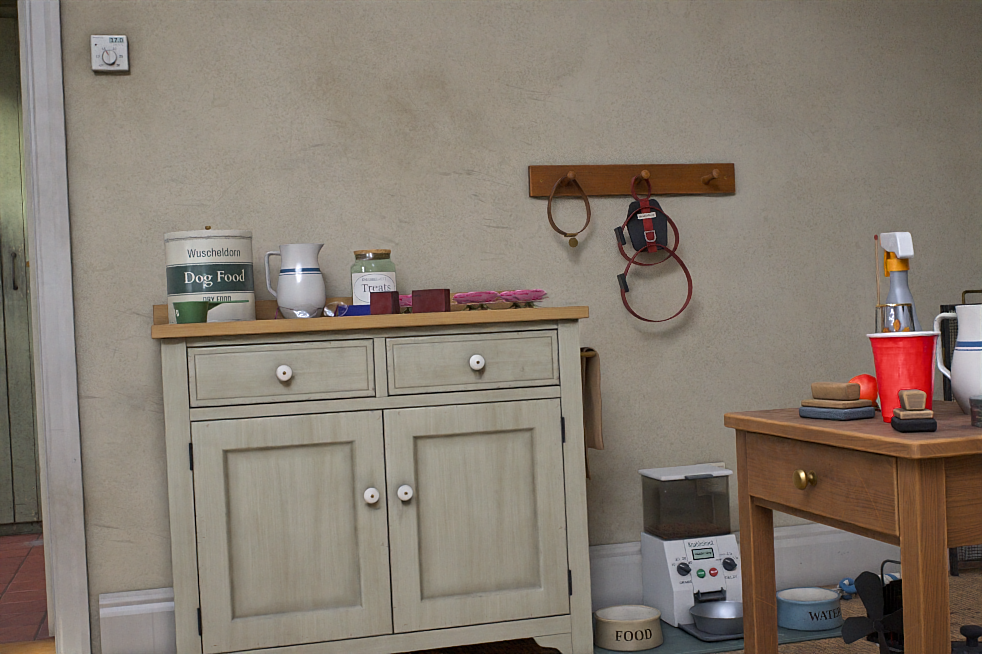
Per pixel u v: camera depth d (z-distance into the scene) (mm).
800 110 3310
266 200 2937
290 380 2505
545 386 2662
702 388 3234
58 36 2793
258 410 2489
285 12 2949
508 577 2631
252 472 2489
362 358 2543
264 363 2491
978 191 3457
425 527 2586
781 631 2848
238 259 2693
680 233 3217
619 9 3173
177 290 2672
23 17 3076
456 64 3059
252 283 2745
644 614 2870
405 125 3026
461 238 3063
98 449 2836
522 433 2643
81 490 2807
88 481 2830
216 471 2466
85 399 2828
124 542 2851
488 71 3081
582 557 2671
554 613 2653
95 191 2834
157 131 2871
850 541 3327
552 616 2656
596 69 3156
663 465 3205
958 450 1395
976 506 1431
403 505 2566
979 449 1402
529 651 2797
